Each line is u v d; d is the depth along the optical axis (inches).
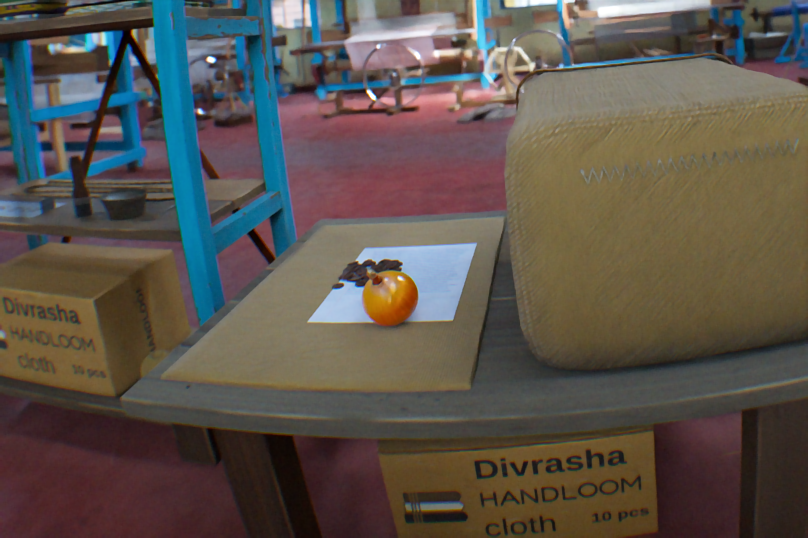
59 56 121.83
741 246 23.86
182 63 36.12
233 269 77.81
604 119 24.65
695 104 25.00
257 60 48.60
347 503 33.53
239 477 22.66
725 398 21.45
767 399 21.42
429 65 343.49
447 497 29.27
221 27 42.16
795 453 22.40
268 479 22.65
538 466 29.55
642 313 23.84
